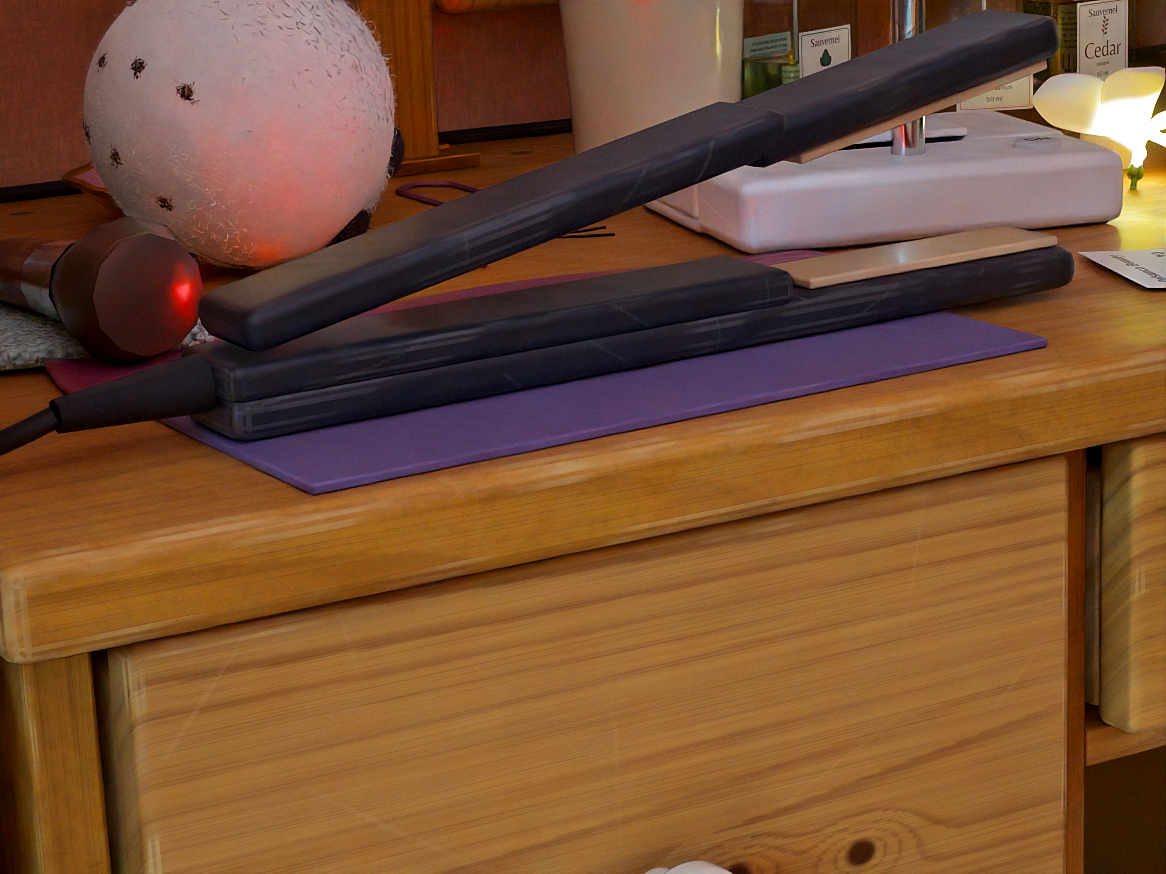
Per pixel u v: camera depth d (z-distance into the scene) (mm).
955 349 768
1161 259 883
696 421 716
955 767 782
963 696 778
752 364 761
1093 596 821
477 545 677
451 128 1187
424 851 702
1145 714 813
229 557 645
